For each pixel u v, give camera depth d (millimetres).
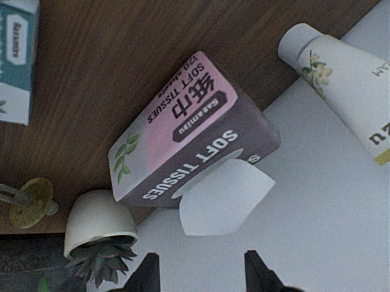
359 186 171
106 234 198
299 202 204
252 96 210
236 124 124
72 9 107
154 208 339
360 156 175
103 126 175
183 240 307
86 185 229
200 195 165
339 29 180
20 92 110
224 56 163
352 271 162
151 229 368
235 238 246
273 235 215
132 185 152
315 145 204
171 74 159
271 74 195
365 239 161
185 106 134
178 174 151
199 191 166
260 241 224
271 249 214
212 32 144
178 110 138
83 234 195
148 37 132
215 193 155
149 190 157
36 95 135
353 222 169
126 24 122
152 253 128
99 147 192
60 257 437
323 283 175
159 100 156
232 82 122
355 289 158
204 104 123
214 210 158
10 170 175
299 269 191
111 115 169
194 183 171
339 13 166
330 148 193
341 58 131
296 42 156
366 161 171
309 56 145
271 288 88
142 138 157
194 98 130
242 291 226
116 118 173
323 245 181
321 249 182
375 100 120
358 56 126
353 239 166
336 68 133
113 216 214
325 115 202
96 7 110
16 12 84
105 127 177
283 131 230
